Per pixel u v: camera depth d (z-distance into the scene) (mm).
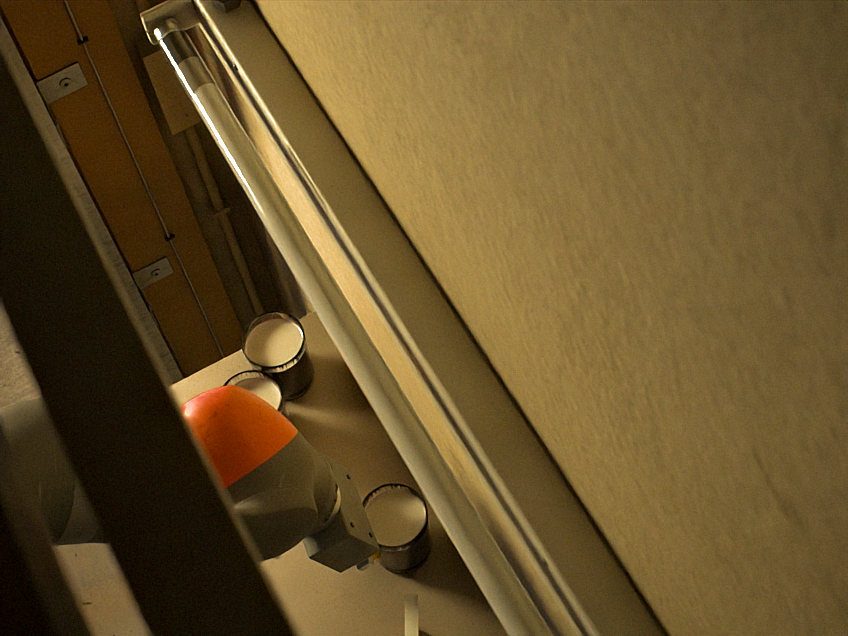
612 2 508
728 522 678
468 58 708
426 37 760
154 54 1764
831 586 586
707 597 778
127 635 2705
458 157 822
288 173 1524
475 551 977
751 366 554
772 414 557
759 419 574
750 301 524
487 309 945
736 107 456
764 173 461
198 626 301
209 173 2029
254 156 1160
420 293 1054
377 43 869
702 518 715
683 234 555
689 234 549
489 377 1015
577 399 837
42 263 351
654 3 475
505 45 644
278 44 1185
